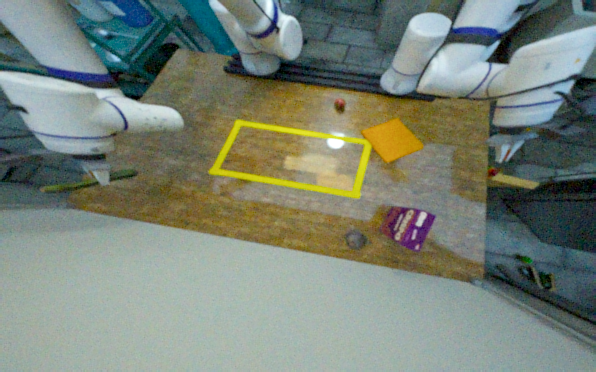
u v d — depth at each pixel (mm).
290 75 841
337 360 226
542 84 294
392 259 634
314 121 801
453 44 348
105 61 1156
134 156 749
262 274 420
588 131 1634
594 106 1578
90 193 702
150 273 347
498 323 380
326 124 797
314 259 581
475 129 791
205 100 834
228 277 381
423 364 243
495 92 369
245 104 828
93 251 393
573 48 255
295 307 318
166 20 1220
